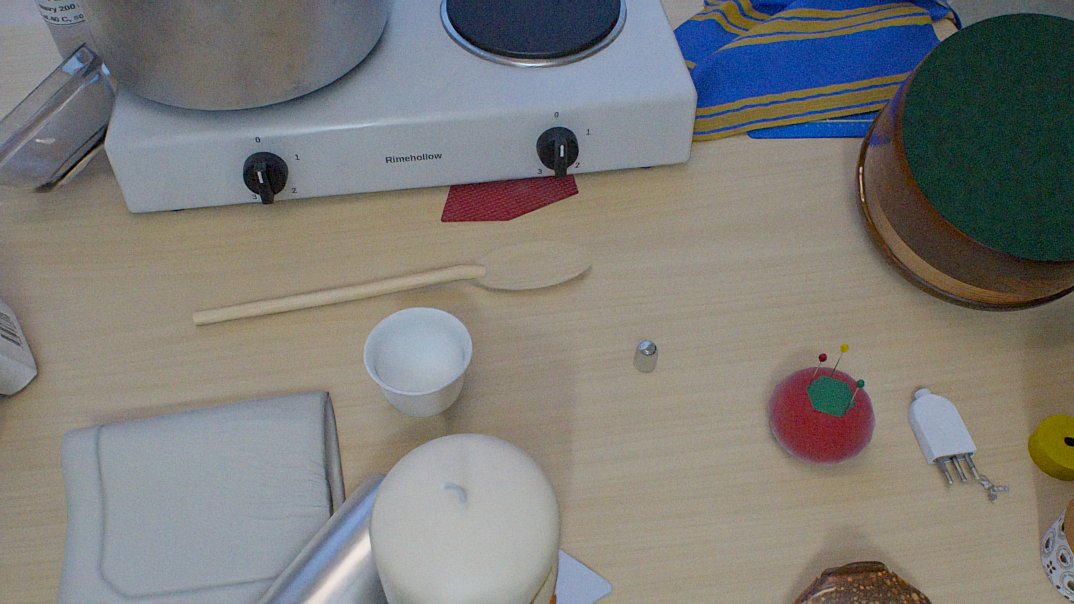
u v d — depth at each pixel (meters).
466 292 0.690
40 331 0.666
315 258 0.711
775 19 0.873
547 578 0.376
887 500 0.586
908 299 0.688
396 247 0.718
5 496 0.584
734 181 0.766
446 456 0.383
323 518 0.566
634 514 0.579
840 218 0.739
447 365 0.629
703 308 0.682
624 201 0.751
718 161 0.781
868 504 0.584
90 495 0.563
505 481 0.375
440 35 0.765
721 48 0.848
